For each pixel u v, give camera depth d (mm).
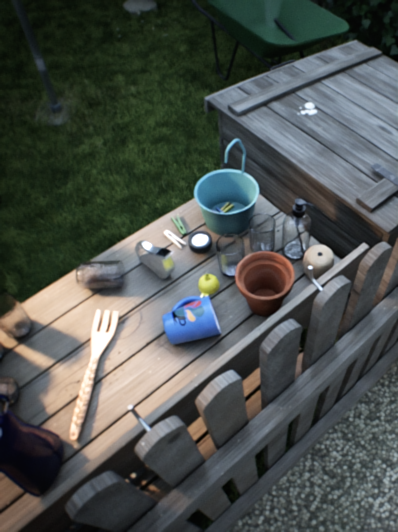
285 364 732
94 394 860
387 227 1254
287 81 1588
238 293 1065
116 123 2527
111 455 694
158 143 2511
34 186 2159
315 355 847
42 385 848
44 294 970
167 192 2249
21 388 839
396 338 1588
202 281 1036
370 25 3399
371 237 1336
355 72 1739
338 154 1410
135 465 801
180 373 923
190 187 2330
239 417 723
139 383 893
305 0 2727
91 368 878
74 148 2388
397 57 3407
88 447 796
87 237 2011
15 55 2878
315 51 3353
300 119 1490
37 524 631
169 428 535
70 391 853
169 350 949
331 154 1404
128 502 571
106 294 1000
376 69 1786
